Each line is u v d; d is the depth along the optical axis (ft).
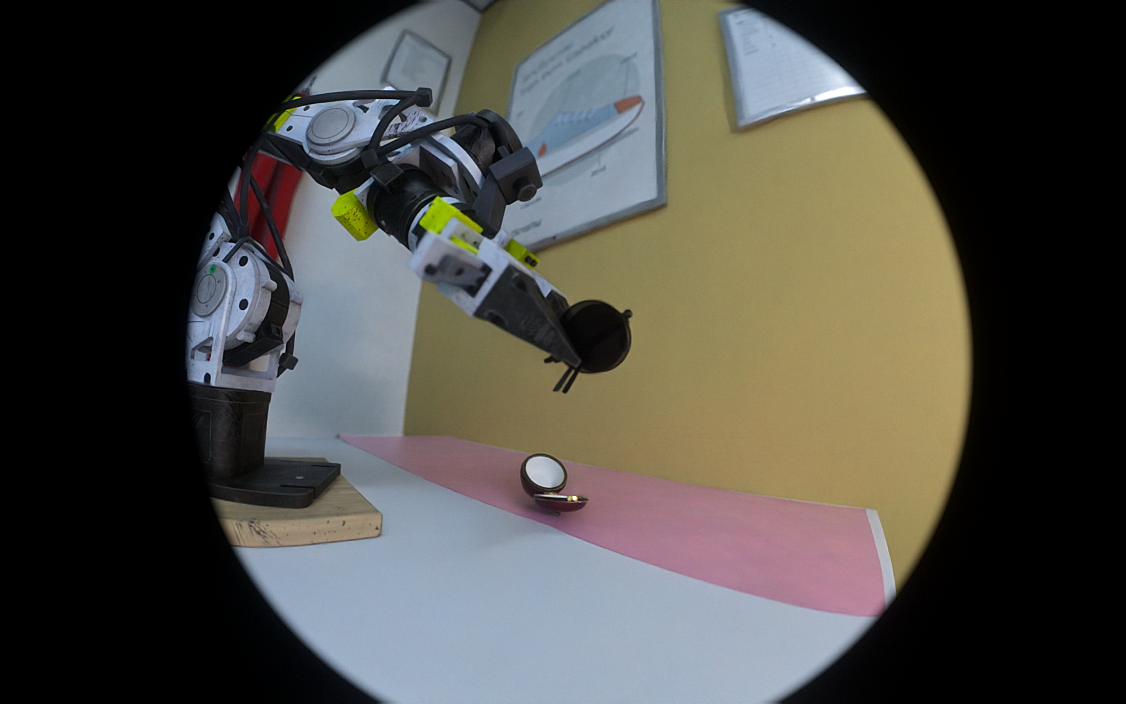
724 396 1.597
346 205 0.848
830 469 1.275
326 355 3.136
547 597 0.555
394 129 0.799
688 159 1.897
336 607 0.438
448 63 4.141
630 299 2.019
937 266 1.099
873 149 1.280
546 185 2.652
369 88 3.387
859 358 1.265
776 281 1.515
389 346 3.630
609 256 2.170
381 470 1.423
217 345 0.665
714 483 1.564
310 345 3.026
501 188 0.869
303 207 2.962
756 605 0.538
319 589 0.474
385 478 1.290
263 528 0.559
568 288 2.363
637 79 2.205
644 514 1.077
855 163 1.333
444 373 3.270
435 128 0.805
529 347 2.533
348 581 0.520
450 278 0.605
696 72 1.934
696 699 0.326
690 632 0.466
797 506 1.209
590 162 2.373
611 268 2.145
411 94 0.783
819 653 0.381
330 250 3.172
